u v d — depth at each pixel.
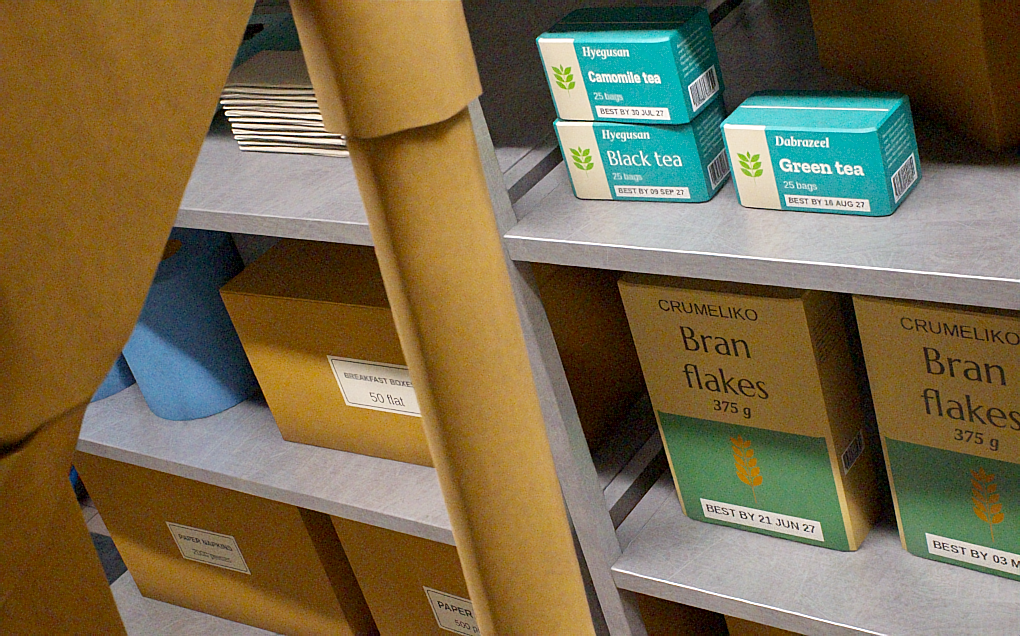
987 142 1.211
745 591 1.425
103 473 2.233
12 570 0.168
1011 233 1.100
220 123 1.781
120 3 0.148
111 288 0.145
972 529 1.337
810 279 1.152
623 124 1.270
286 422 1.859
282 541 2.065
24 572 0.181
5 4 0.135
